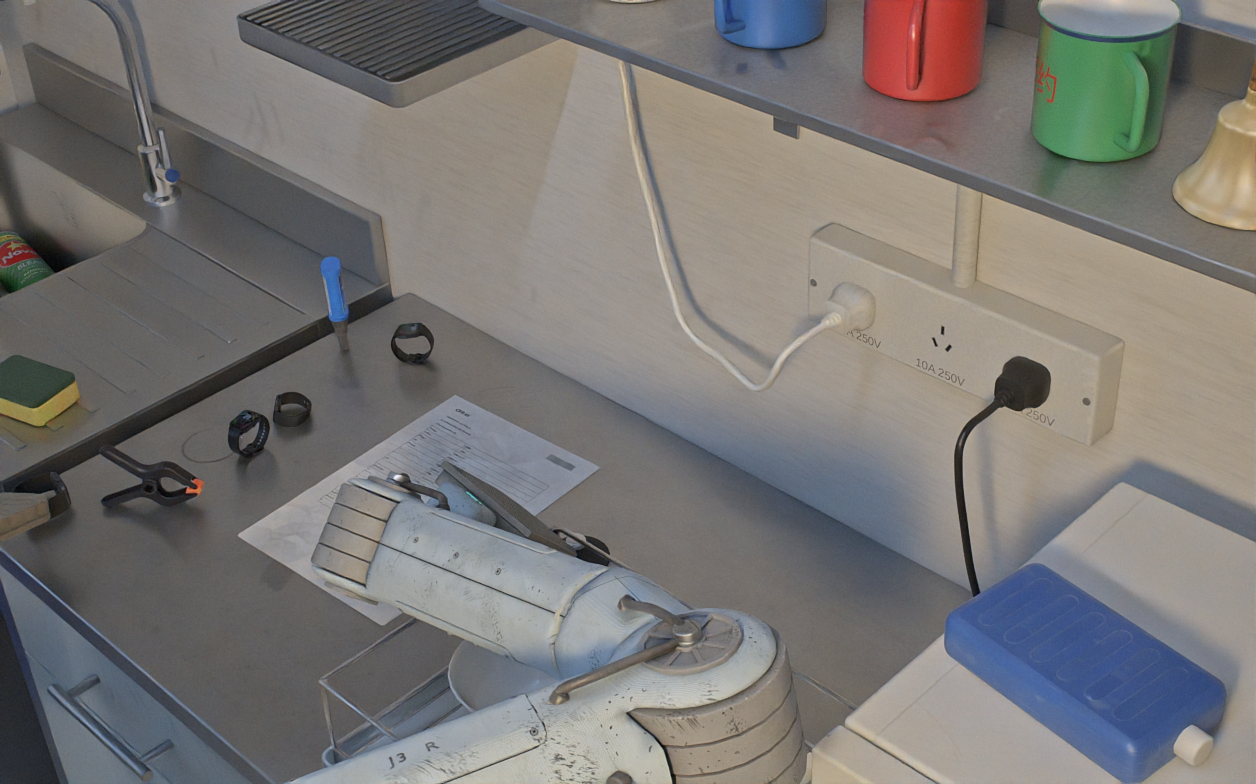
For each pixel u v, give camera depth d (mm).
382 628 1577
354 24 1591
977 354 1400
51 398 1871
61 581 1652
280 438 1827
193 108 2248
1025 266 1372
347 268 2104
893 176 1430
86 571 1662
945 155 1086
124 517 1728
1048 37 1047
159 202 2261
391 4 1685
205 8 2113
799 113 1148
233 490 1756
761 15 1212
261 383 1913
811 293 1510
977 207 1363
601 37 1260
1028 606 1117
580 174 1729
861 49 1223
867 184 1455
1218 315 1262
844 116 1137
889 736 1076
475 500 1340
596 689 927
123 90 2351
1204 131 1097
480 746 900
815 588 1595
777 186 1534
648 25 1274
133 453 1816
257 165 2153
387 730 1324
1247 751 1052
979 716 1086
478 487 1372
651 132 1623
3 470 1802
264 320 2023
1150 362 1325
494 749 898
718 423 1747
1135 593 1173
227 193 2241
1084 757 1054
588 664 1003
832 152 1468
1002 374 1353
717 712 902
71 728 1845
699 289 1675
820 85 1177
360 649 1556
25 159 2424
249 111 2147
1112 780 1038
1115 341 1329
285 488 1755
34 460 1814
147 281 2113
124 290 2097
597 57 1631
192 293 2084
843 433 1617
